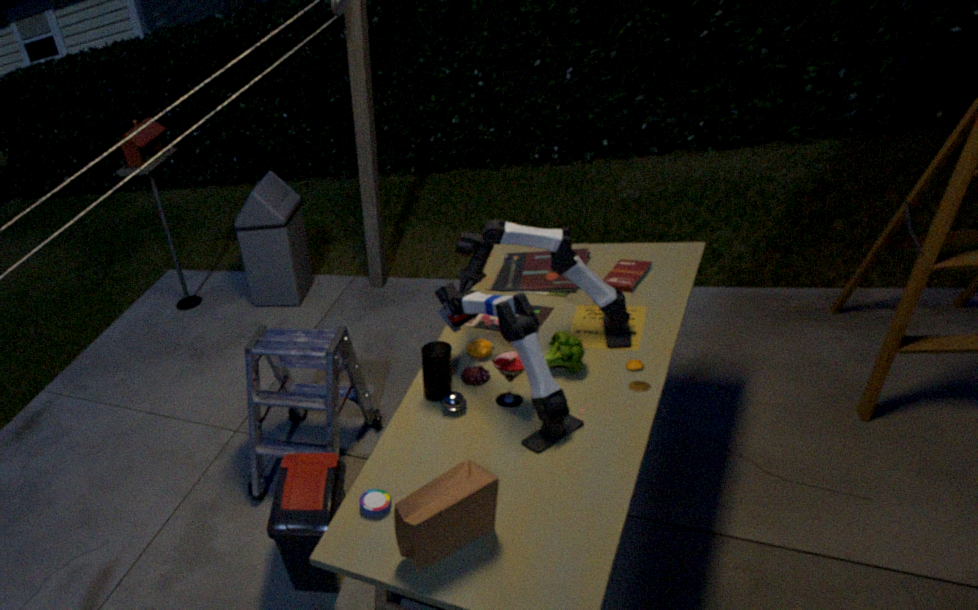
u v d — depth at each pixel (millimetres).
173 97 6424
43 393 4805
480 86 4809
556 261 2192
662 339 2222
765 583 2268
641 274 2465
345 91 5438
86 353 5044
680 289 2375
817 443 2590
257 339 3006
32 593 3354
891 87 3783
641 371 2147
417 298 4183
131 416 4229
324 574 2693
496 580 1769
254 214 4222
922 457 2433
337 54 5276
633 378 2136
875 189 3558
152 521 3460
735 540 2407
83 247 6672
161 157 4330
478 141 5056
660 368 2131
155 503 3555
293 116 5847
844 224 3417
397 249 4677
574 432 2051
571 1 4261
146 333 4974
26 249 7201
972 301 2864
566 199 4463
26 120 7764
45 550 3560
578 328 2393
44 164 8135
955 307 2861
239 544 3153
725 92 4119
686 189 4057
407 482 2120
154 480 3696
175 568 3171
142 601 3087
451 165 5359
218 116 6285
